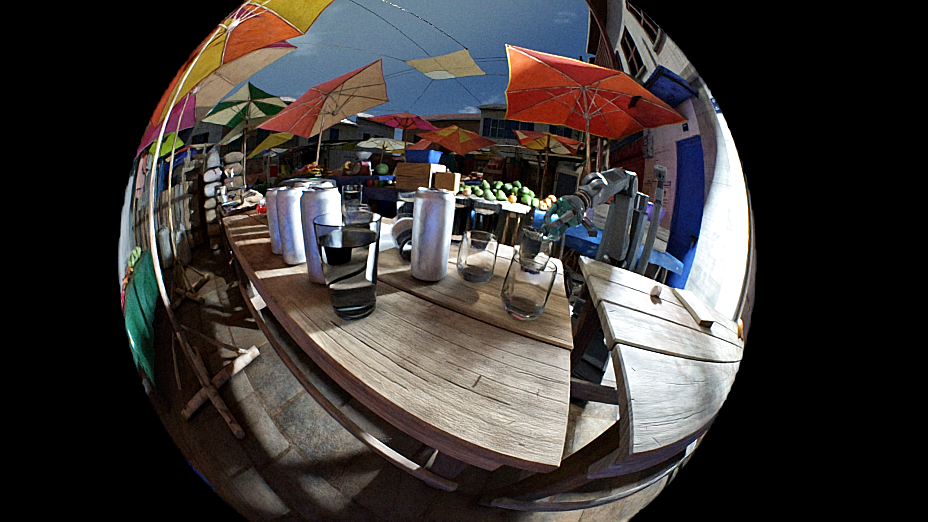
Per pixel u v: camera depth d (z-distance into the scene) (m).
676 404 0.058
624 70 1.486
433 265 0.333
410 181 1.929
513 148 5.473
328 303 0.264
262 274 0.301
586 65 0.820
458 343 0.226
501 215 2.472
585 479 0.116
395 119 4.766
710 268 0.481
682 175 0.901
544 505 0.176
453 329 0.248
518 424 0.132
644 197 0.645
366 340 0.214
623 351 0.163
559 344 0.227
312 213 0.253
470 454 0.153
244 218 0.701
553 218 1.397
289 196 0.296
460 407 0.150
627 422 0.084
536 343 0.229
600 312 0.259
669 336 0.163
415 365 0.191
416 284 0.341
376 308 0.271
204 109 0.745
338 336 0.212
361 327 0.232
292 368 0.514
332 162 9.976
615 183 0.456
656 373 0.115
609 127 2.017
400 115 4.182
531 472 0.338
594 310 0.422
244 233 0.504
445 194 0.297
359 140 8.194
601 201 0.478
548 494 0.166
